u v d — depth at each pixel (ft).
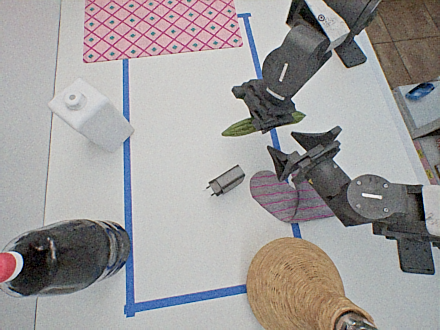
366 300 1.534
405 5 6.421
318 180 1.180
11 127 1.486
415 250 1.604
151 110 1.928
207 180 1.759
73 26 2.181
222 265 1.582
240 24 2.231
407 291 1.555
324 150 1.155
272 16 2.272
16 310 1.346
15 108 1.539
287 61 0.827
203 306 1.504
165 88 1.995
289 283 1.054
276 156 1.409
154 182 1.746
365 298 1.537
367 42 2.212
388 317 1.506
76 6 2.256
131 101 1.950
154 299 1.511
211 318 1.485
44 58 1.901
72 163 1.777
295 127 1.909
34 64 1.776
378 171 1.809
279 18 2.266
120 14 2.222
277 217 1.660
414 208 1.007
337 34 0.835
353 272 1.584
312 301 0.889
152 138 1.853
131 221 1.656
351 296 1.539
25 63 1.685
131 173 1.763
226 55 2.115
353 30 0.861
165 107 1.939
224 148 1.840
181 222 1.662
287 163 1.162
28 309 1.426
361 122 1.937
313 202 1.652
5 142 1.427
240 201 1.717
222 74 2.051
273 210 1.674
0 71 1.465
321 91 2.020
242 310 1.502
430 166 4.499
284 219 1.641
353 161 1.830
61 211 1.667
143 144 1.836
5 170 1.400
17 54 1.623
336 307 0.763
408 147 1.887
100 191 1.717
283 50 0.813
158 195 1.717
